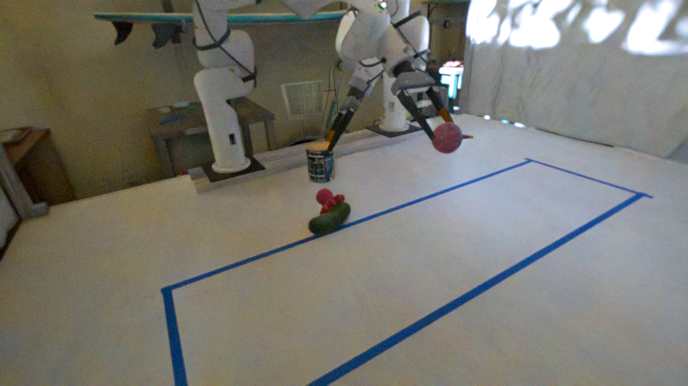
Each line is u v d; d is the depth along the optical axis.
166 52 2.017
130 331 0.580
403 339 0.536
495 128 1.479
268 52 2.290
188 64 2.095
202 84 0.975
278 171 1.161
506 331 0.539
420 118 0.782
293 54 2.374
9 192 0.923
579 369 0.476
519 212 0.854
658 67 1.063
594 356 0.492
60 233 0.882
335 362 0.506
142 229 0.878
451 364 0.493
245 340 0.550
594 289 0.609
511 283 0.633
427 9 2.742
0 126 1.795
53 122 1.893
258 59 2.277
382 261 0.711
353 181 1.071
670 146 1.078
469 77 1.641
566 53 1.276
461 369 0.485
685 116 1.030
